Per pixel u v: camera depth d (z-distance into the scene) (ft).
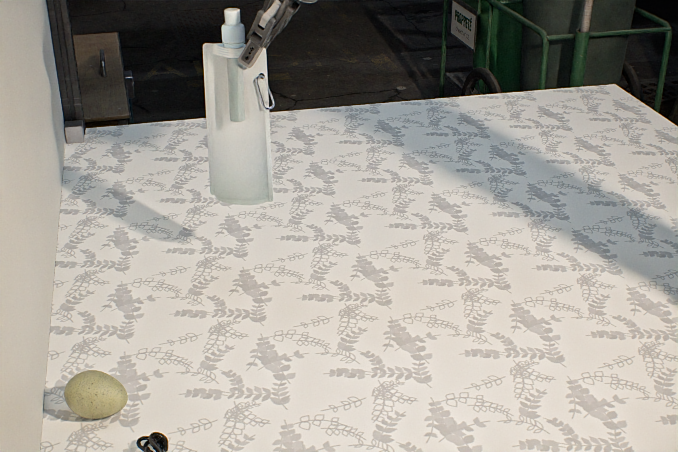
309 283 4.611
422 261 4.805
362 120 6.578
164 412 3.725
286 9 3.969
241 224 5.171
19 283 3.482
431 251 4.898
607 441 3.567
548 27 9.910
